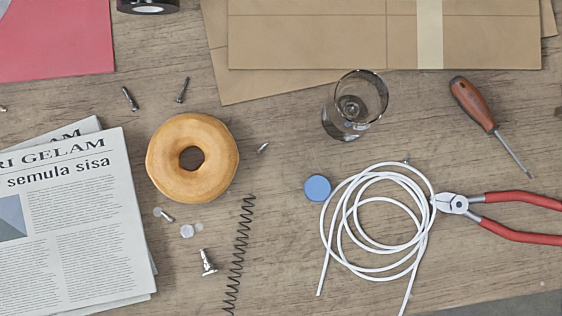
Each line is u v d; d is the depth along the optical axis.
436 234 1.187
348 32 1.186
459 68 1.184
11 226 1.164
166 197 1.189
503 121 1.193
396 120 1.193
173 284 1.184
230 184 1.190
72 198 1.165
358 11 1.187
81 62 1.194
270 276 1.185
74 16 1.196
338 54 1.185
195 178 1.156
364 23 1.187
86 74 1.194
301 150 1.192
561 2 1.200
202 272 1.185
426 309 1.183
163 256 1.186
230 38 1.186
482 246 1.186
